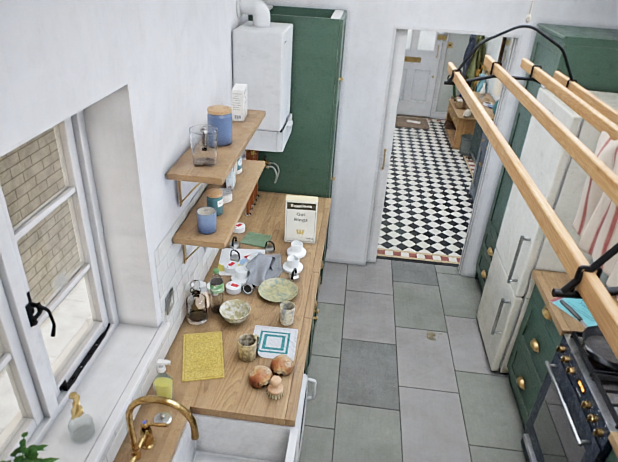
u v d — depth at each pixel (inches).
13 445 58.88
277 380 79.14
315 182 142.59
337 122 151.74
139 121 67.09
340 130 155.86
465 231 204.18
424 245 192.97
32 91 44.09
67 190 65.89
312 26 122.24
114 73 58.76
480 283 171.69
